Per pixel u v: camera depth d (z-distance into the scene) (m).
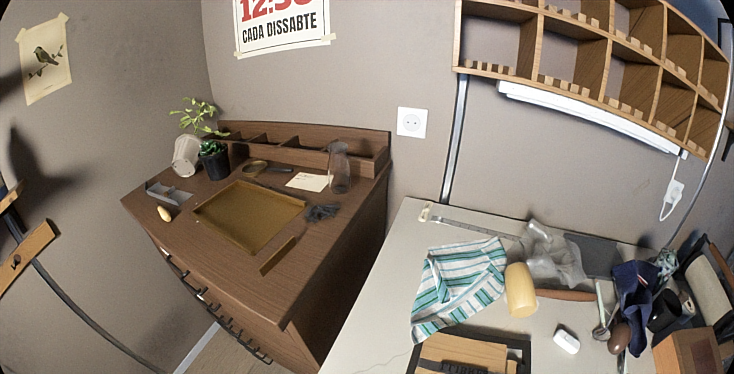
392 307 0.425
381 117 0.661
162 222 0.446
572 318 0.337
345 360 0.335
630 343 0.219
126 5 0.343
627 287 0.319
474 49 0.455
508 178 0.602
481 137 0.578
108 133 0.465
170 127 0.713
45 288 0.221
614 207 0.474
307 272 0.357
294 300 0.314
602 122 0.316
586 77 0.318
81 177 0.389
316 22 0.562
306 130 0.741
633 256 0.424
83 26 0.232
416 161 0.693
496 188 0.633
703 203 0.232
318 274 0.374
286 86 0.717
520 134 0.527
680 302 0.167
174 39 0.594
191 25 0.634
